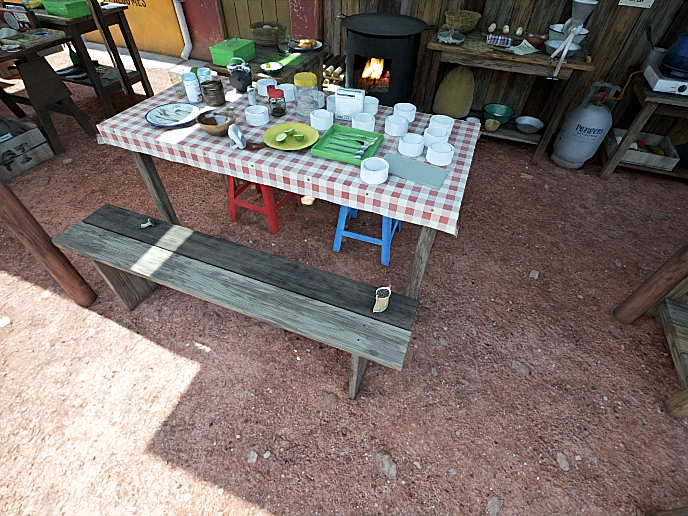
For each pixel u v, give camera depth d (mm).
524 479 1265
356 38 2563
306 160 1338
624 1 2409
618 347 1646
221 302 1238
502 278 1927
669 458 1323
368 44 2532
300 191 1324
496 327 1709
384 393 1470
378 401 1447
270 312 1212
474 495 1227
